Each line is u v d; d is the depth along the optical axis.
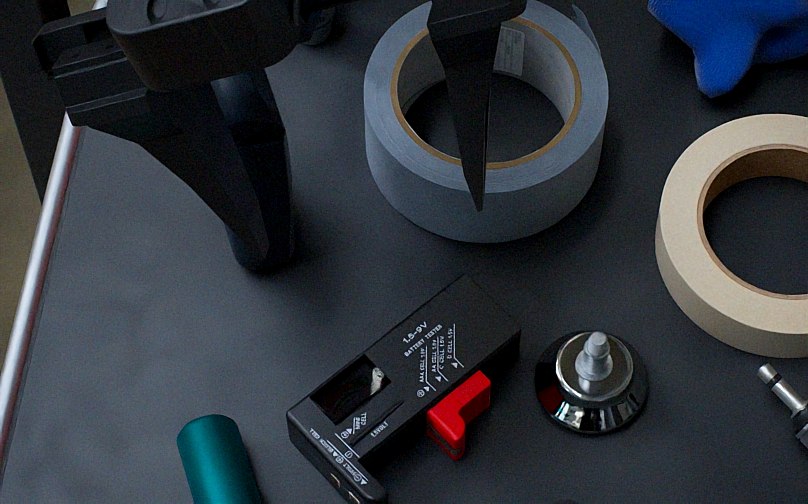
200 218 0.928
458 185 0.882
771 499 0.856
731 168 0.916
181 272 0.914
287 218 0.869
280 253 0.896
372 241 0.921
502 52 0.949
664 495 0.857
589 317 0.900
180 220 0.927
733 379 0.884
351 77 0.965
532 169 0.885
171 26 0.528
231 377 0.888
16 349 0.991
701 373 0.885
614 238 0.920
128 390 0.885
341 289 0.909
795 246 0.916
